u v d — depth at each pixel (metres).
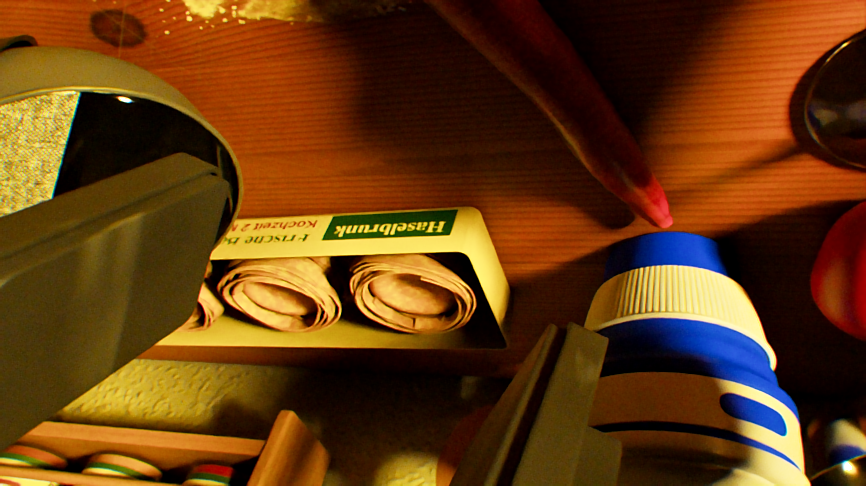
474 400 0.440
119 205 0.078
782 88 0.241
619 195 0.275
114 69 0.243
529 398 0.074
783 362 0.371
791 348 0.360
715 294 0.272
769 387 0.239
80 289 0.076
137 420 0.483
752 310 0.280
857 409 0.286
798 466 0.232
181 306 0.103
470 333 0.362
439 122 0.282
